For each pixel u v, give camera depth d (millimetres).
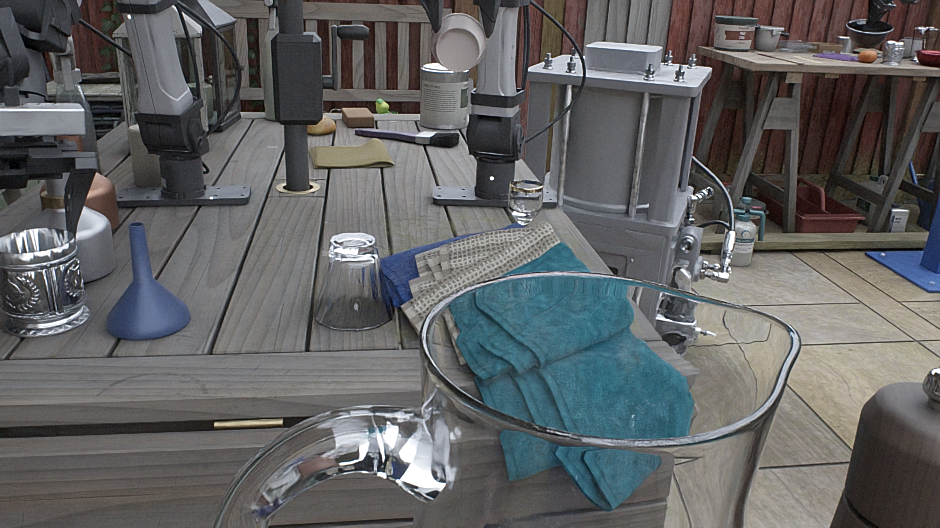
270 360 732
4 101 673
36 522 660
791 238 3240
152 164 1222
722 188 2219
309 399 685
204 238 1031
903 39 3561
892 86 3556
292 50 1154
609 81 1865
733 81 3486
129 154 1440
